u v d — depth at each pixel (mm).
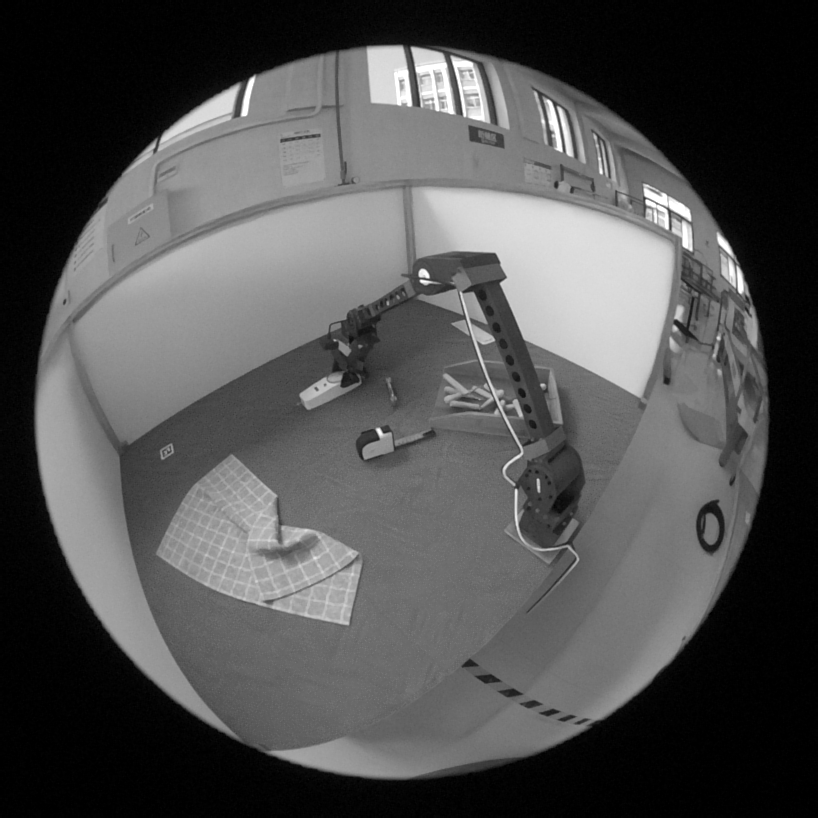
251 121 1031
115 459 780
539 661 896
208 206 1249
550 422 507
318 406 967
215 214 1309
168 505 695
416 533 640
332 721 329
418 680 405
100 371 699
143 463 813
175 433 916
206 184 1152
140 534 611
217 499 691
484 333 1241
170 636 408
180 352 925
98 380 702
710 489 1277
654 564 1082
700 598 740
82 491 413
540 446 502
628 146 3594
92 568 279
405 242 1354
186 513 675
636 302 764
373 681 406
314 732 298
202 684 330
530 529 577
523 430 801
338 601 529
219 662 395
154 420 942
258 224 902
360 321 856
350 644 465
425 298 1499
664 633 730
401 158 1853
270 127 1152
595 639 899
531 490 534
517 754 451
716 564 840
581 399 913
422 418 898
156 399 921
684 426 1737
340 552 597
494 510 665
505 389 963
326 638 473
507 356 513
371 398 978
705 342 2761
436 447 815
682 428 1726
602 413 859
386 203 1184
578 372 1020
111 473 688
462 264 452
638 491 1434
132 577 470
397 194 1190
